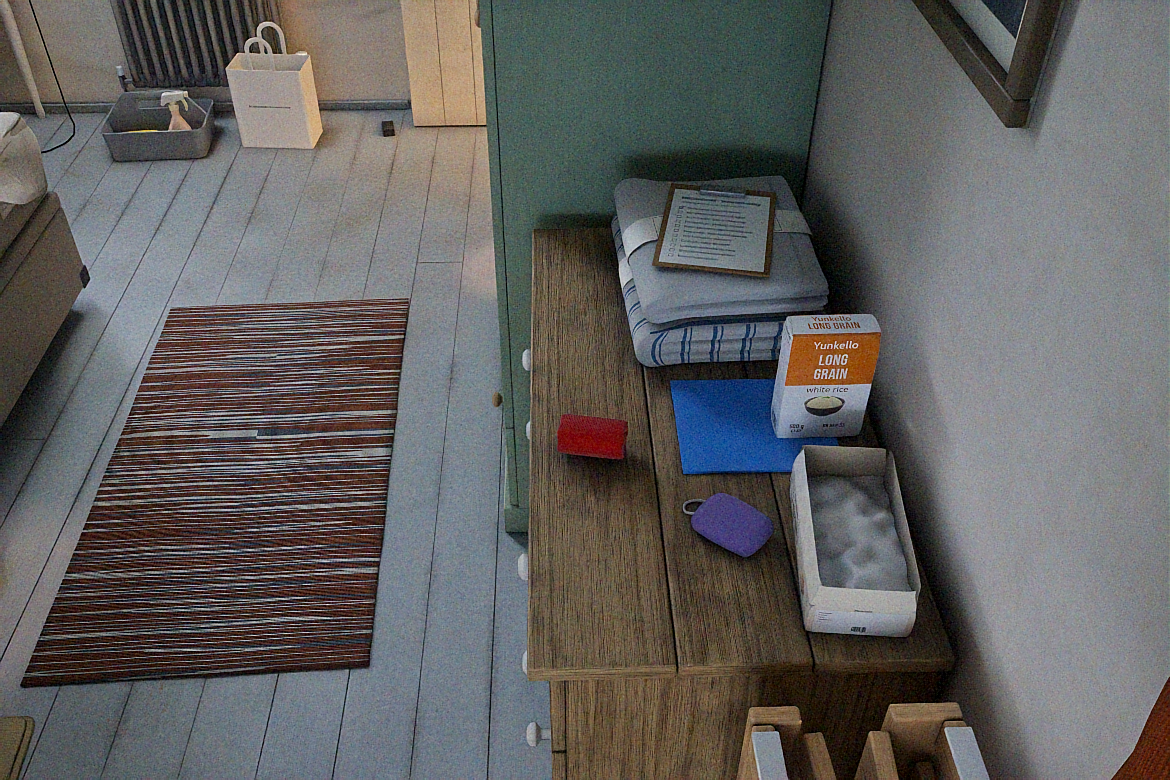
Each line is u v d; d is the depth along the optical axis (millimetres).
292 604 2254
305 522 2435
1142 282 798
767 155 1820
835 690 1196
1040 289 966
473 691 2096
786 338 1323
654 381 1502
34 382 2830
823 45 1697
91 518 2444
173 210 3516
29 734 2020
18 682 2112
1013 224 1020
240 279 3205
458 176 3694
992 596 1086
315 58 3973
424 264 3268
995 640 1080
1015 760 1037
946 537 1212
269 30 3843
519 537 2408
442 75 3849
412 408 2750
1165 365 770
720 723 1233
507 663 2147
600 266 1728
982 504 1107
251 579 2306
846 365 1326
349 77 4025
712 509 1276
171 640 2183
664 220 1584
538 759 1983
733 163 1828
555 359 1541
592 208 1878
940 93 1206
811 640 1162
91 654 2156
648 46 1690
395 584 2303
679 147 1806
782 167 1836
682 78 1726
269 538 2397
